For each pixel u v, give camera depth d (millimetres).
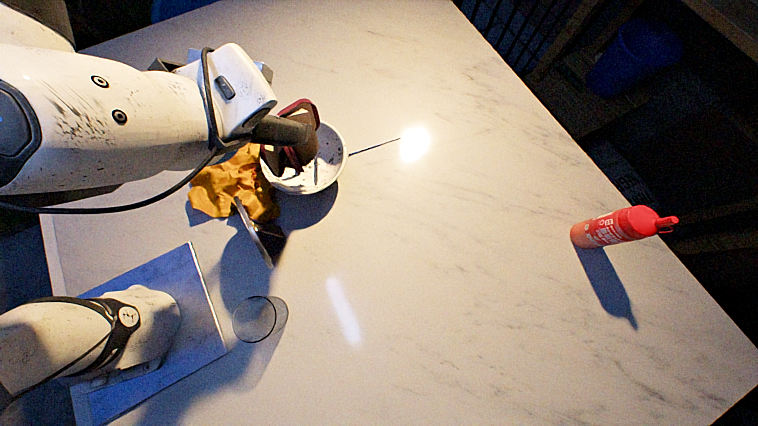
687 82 1178
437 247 631
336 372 551
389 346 566
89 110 151
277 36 827
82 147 150
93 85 156
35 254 1346
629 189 1333
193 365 545
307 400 536
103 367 458
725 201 1247
